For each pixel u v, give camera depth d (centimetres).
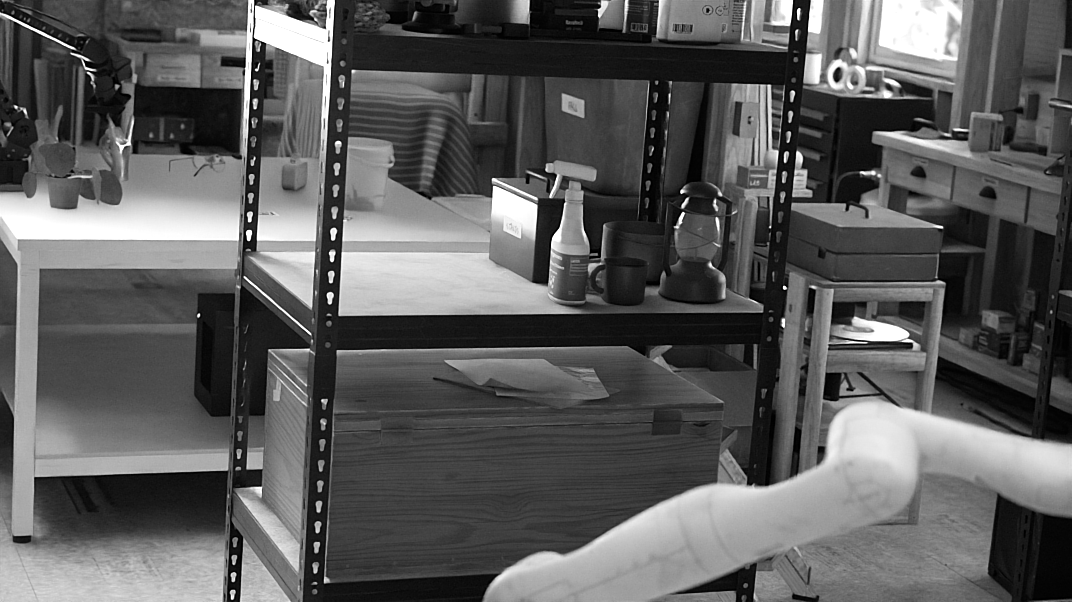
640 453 401.0
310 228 569.0
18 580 514.6
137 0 1011.7
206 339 591.7
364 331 372.4
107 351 653.6
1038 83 825.4
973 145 772.5
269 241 547.2
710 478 407.6
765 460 407.1
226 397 586.8
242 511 422.3
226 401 587.0
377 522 384.4
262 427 579.4
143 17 1014.4
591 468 397.9
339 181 364.6
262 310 585.5
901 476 204.2
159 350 659.8
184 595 512.6
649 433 400.8
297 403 400.5
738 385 606.1
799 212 608.4
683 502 216.9
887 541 596.9
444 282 407.0
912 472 205.1
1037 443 207.1
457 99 840.6
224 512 579.4
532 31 376.6
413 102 773.1
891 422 208.3
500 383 398.6
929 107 893.9
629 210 643.1
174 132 1000.2
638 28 402.6
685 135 646.1
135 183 623.7
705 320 396.3
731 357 628.0
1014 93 863.1
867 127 885.1
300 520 398.8
